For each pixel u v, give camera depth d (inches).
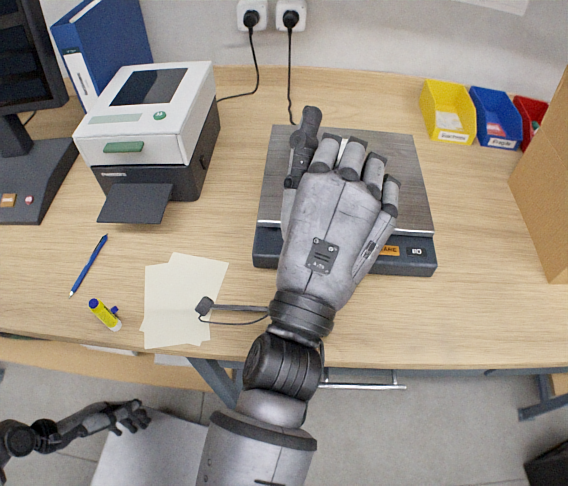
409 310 22.30
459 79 33.51
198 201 26.69
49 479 44.50
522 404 52.36
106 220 22.79
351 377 55.22
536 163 24.39
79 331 20.99
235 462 14.69
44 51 19.48
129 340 20.85
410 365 20.74
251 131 31.17
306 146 18.56
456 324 21.82
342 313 22.14
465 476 46.85
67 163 28.15
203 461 15.87
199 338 21.02
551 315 22.15
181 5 28.42
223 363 27.15
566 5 24.21
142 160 22.71
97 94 24.17
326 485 46.71
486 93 32.61
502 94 32.43
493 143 30.83
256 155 29.45
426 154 30.19
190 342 20.87
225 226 25.47
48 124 32.77
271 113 32.69
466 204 27.21
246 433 15.02
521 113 31.22
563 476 38.05
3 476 22.35
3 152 26.83
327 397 53.53
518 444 48.94
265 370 16.83
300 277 18.15
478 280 23.54
